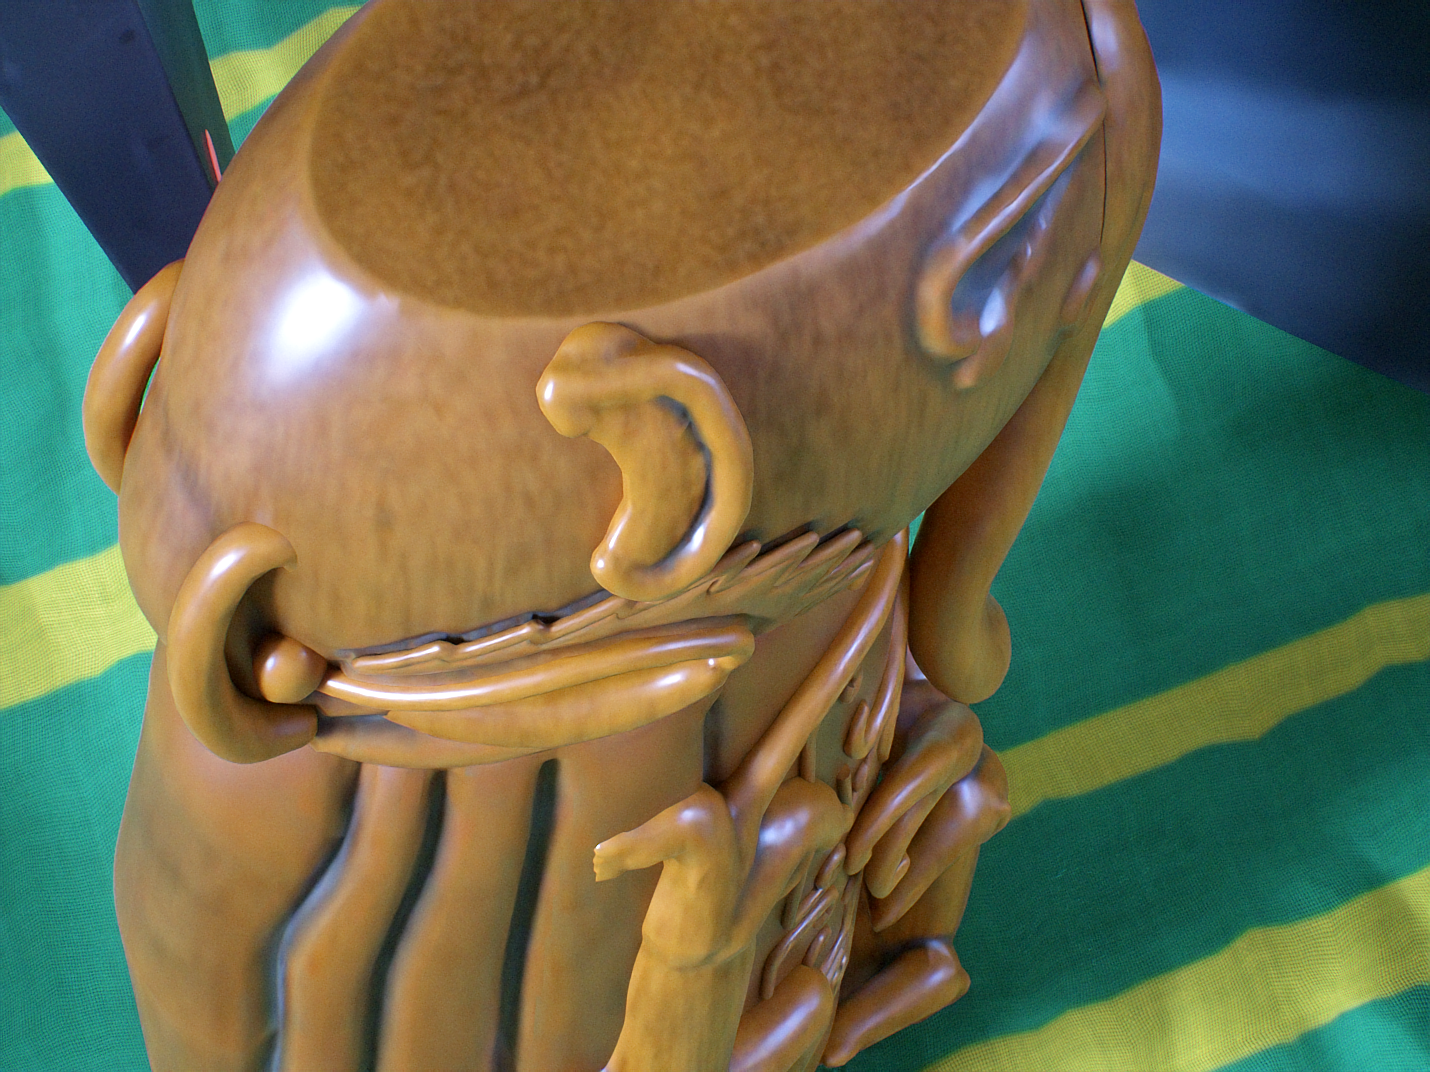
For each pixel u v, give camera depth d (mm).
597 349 312
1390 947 487
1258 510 509
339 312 313
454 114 319
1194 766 496
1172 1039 482
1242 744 497
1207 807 494
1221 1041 482
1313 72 475
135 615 501
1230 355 517
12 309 517
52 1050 480
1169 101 492
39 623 501
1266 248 506
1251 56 478
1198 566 506
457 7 323
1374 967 486
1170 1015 483
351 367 314
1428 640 503
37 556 504
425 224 315
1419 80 468
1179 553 507
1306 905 489
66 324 516
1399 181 484
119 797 492
